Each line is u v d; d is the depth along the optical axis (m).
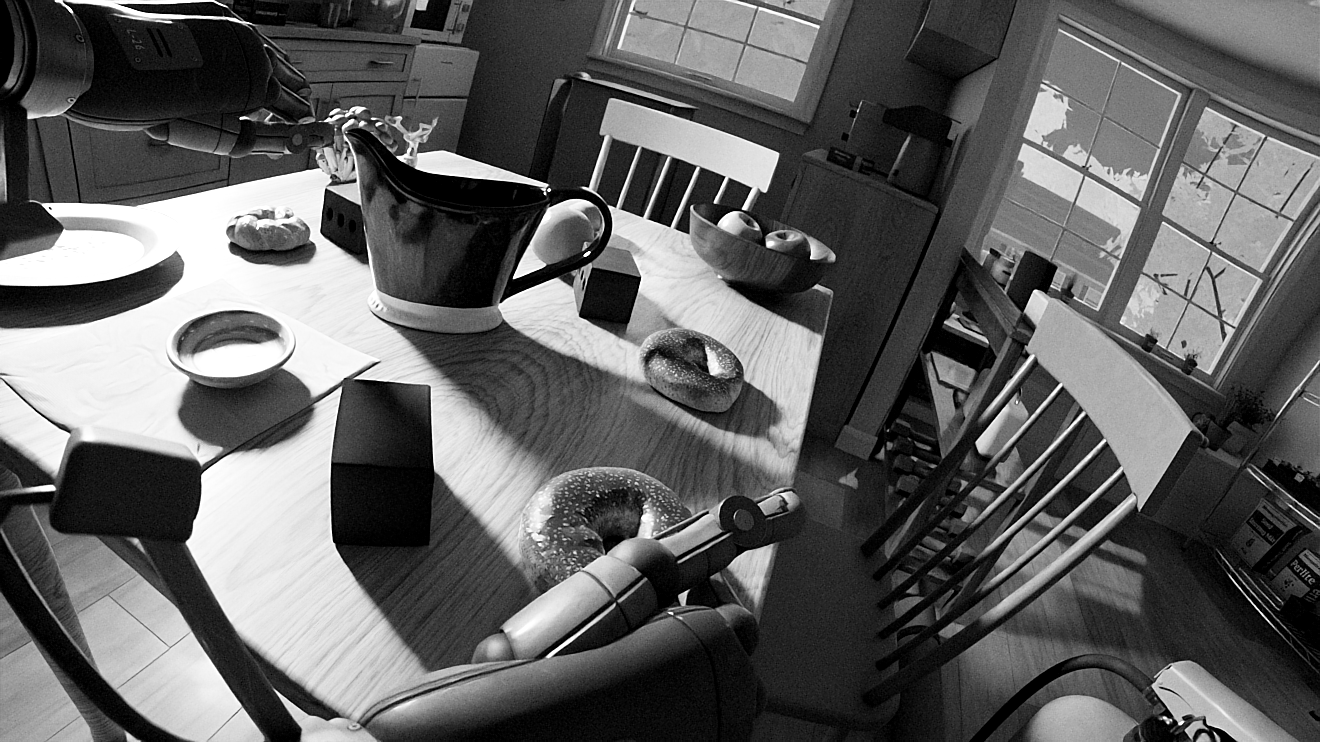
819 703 0.622
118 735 0.619
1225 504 2.245
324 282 0.502
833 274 1.965
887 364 2.009
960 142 1.865
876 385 2.043
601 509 0.327
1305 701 1.465
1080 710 0.467
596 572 0.183
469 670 0.146
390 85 2.179
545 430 0.418
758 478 0.444
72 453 0.076
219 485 0.269
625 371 0.529
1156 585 1.872
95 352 0.307
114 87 0.225
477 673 0.145
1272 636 1.756
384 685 0.216
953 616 0.631
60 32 0.197
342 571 0.259
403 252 0.451
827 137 2.733
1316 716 1.398
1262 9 1.609
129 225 0.448
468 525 0.318
